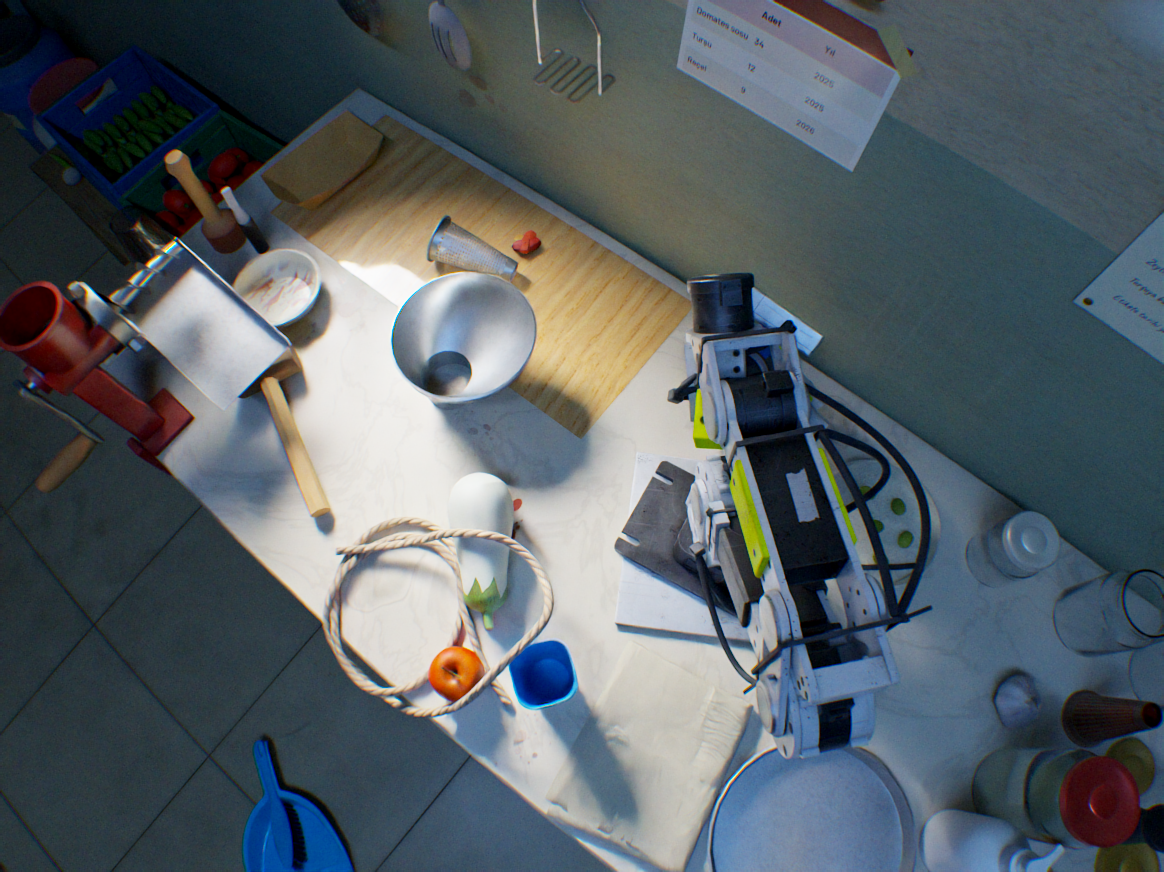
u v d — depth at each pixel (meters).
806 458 0.541
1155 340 0.553
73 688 1.578
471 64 0.906
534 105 0.893
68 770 1.502
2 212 2.166
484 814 1.498
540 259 0.996
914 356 0.796
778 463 0.540
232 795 1.499
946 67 0.508
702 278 0.643
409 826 1.485
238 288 0.944
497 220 1.023
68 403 1.880
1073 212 0.526
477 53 0.879
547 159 0.973
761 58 0.617
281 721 1.567
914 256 0.683
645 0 0.647
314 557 0.833
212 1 1.239
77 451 0.788
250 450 0.886
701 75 0.679
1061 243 0.556
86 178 1.604
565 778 0.734
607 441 0.892
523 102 0.903
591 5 0.695
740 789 0.734
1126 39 0.401
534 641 0.798
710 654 0.793
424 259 0.996
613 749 0.747
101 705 1.566
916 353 0.790
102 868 1.419
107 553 1.713
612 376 0.925
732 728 0.745
